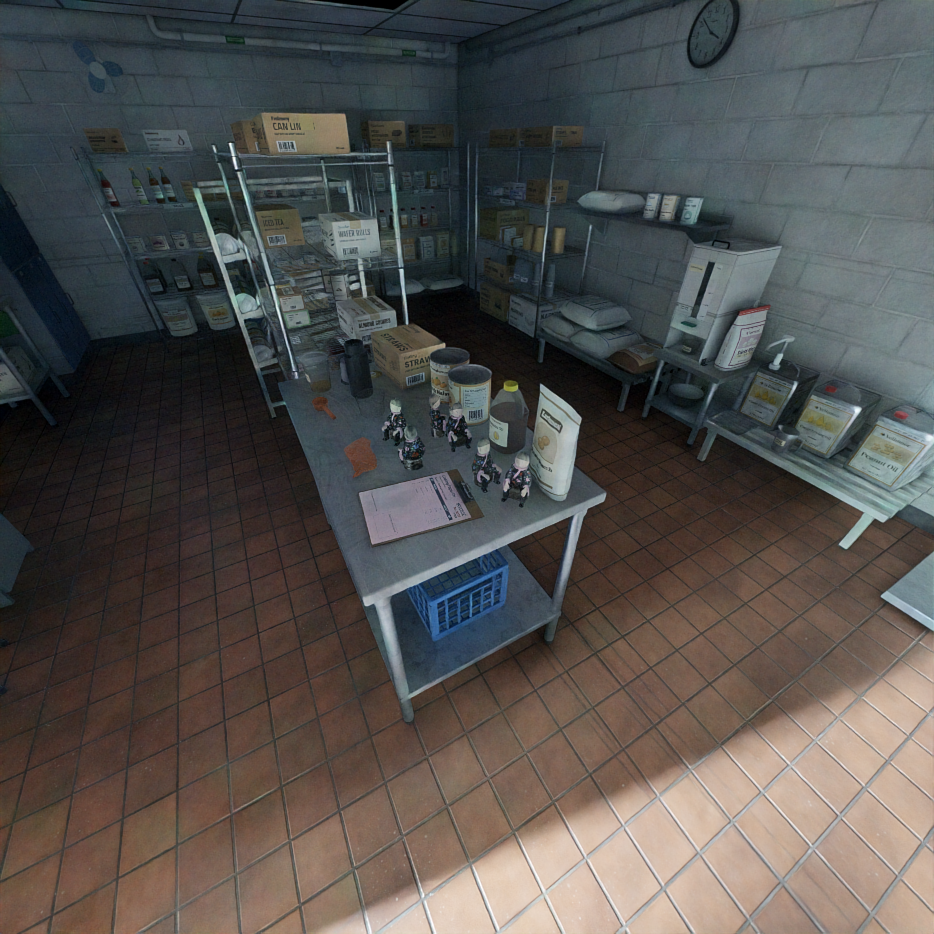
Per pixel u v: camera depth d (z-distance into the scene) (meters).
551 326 3.737
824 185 2.221
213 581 2.061
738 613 1.895
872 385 2.297
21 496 2.577
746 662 1.716
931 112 1.832
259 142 1.710
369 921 1.152
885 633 1.811
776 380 2.422
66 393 3.532
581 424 3.176
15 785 1.405
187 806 1.357
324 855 1.261
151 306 4.491
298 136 1.510
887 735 1.500
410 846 1.276
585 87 3.306
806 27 2.098
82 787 1.400
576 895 1.189
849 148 2.095
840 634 1.809
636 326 3.568
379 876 1.224
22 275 3.342
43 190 3.672
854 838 1.279
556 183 3.361
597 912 1.162
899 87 1.891
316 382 1.770
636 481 2.638
